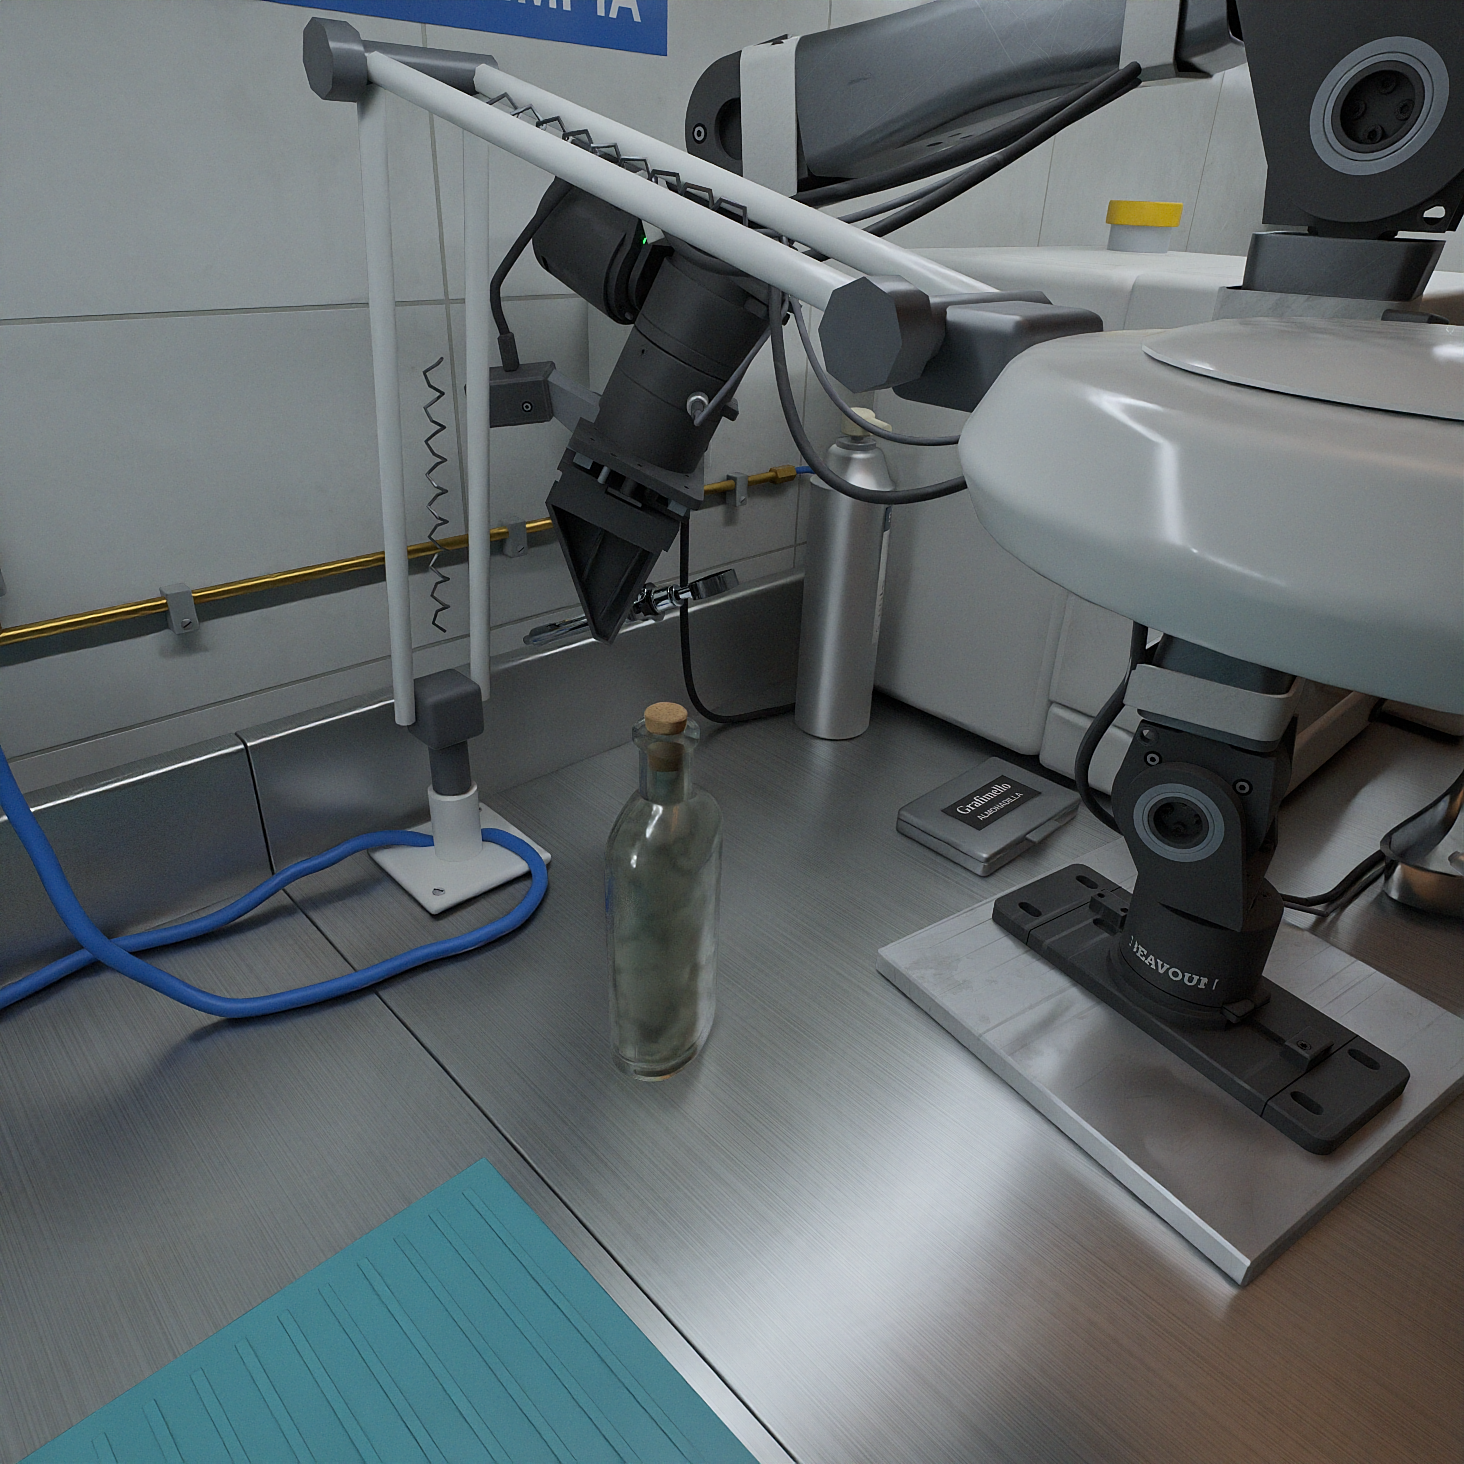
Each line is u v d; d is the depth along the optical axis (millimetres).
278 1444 330
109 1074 465
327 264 528
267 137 489
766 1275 392
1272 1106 443
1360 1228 419
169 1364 351
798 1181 429
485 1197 412
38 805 495
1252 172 1174
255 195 494
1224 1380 363
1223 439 152
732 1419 346
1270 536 144
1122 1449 342
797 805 688
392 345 449
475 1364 354
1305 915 603
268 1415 338
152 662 539
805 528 860
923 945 543
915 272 297
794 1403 351
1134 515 158
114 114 446
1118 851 628
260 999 498
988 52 387
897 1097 471
